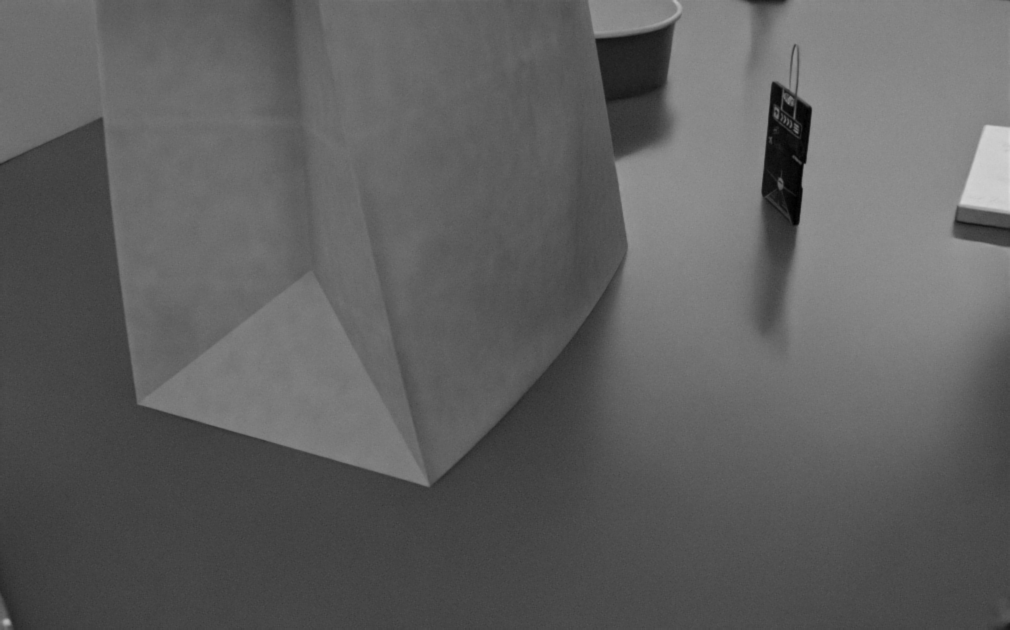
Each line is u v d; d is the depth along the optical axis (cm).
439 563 46.1
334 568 46.1
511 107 50.5
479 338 52.0
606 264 65.5
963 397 54.7
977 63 97.9
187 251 52.2
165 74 48.1
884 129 85.4
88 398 57.8
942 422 53.0
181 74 48.4
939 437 52.0
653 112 90.7
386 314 46.7
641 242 70.6
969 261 66.7
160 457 53.2
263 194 51.9
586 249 61.9
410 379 48.6
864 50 102.4
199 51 48.3
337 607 44.2
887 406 54.3
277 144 51.2
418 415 49.4
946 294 63.4
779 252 68.7
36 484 51.8
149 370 55.9
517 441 53.1
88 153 88.0
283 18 49.6
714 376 57.2
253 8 48.8
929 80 94.6
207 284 53.3
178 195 50.9
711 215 73.6
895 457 50.9
